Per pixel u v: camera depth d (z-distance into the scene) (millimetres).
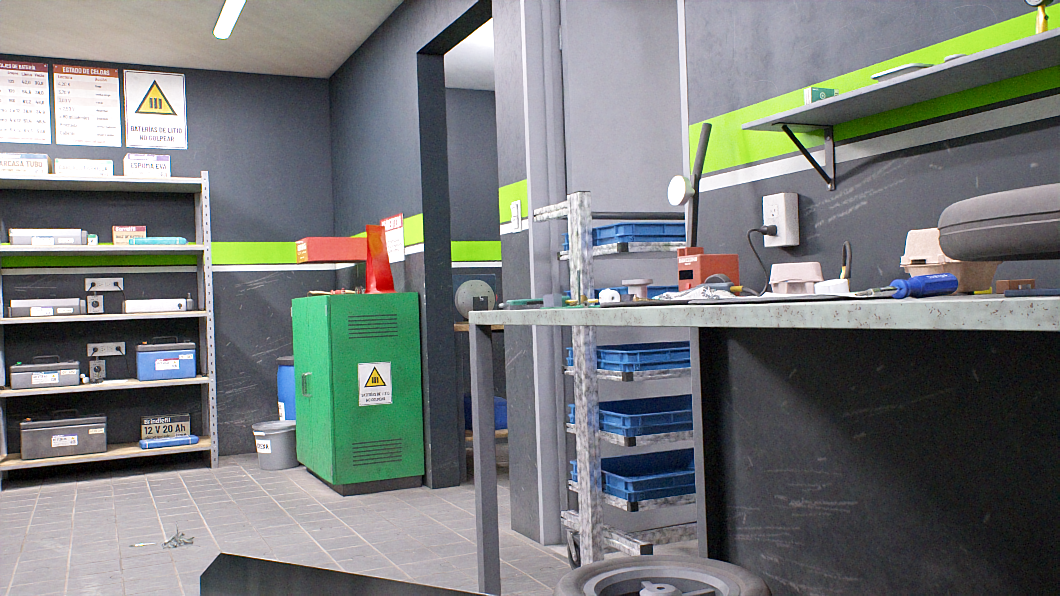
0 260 5223
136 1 4473
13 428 5252
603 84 3416
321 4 4596
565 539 3339
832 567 2009
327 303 4303
